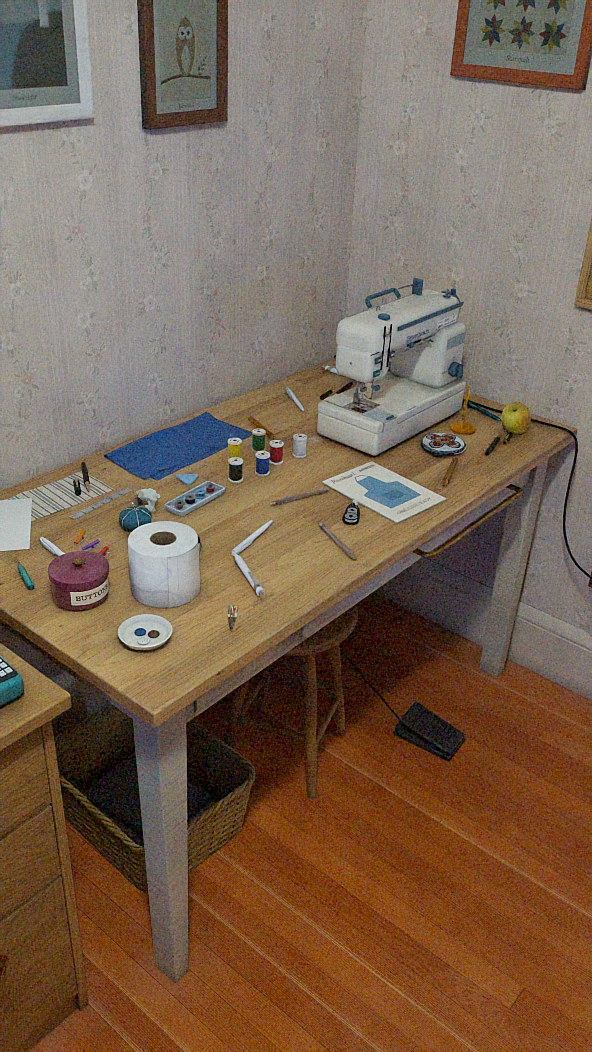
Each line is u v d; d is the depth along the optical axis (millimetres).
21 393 1813
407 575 2742
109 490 1837
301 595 1557
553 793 2183
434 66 2113
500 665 2517
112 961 1769
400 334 1954
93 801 2024
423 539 1761
